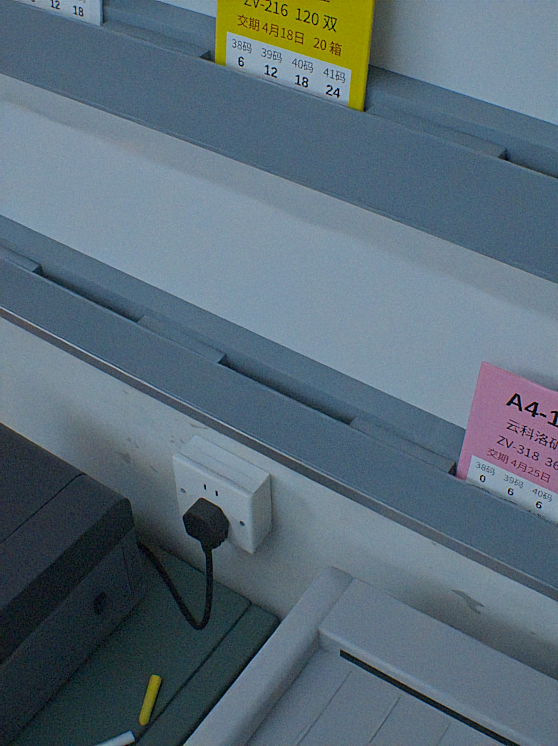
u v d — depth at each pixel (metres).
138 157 0.739
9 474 0.928
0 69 0.709
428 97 0.550
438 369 0.688
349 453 0.732
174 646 0.994
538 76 0.521
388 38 0.560
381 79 0.564
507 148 0.529
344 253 0.676
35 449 0.955
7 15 0.671
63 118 0.762
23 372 1.064
